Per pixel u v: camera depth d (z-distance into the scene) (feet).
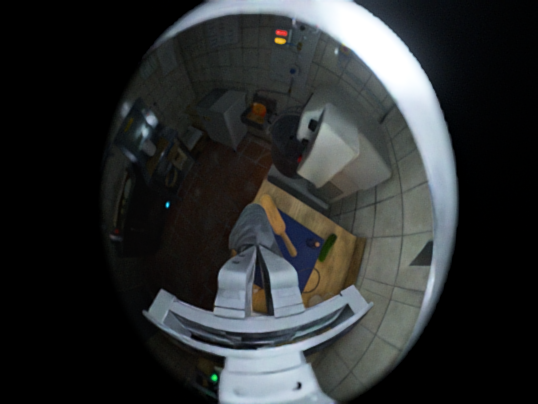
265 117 3.583
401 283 0.490
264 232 0.542
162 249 3.196
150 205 2.098
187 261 3.463
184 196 4.065
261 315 1.219
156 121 1.593
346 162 1.023
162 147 2.023
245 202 4.485
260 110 3.220
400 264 0.633
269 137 4.960
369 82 1.112
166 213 3.251
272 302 0.173
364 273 1.238
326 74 1.649
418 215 0.523
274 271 0.214
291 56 1.556
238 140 4.437
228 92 2.946
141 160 1.565
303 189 3.464
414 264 0.371
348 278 1.481
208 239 3.902
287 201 1.716
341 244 1.691
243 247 0.497
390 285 0.652
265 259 0.280
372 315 0.660
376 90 1.129
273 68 2.024
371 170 1.346
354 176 1.722
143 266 2.328
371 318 0.643
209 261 3.702
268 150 5.179
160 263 2.962
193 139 3.887
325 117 0.862
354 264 1.506
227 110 2.693
